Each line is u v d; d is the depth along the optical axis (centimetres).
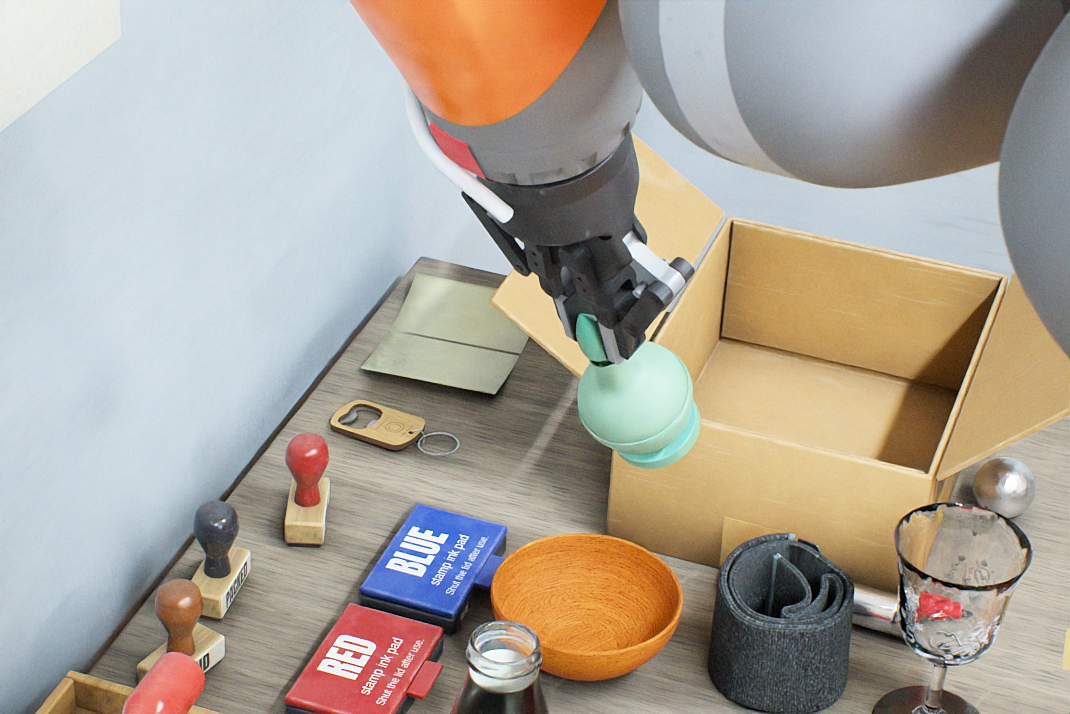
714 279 177.3
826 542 157.2
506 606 152.3
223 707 147.9
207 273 158.8
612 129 106.0
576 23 97.9
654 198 174.2
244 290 165.6
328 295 181.7
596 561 155.8
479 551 158.6
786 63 79.7
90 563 151.7
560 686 150.9
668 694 150.7
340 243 181.6
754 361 182.3
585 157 106.3
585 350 123.9
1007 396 154.3
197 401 162.2
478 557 158.1
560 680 151.4
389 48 100.8
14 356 135.5
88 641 154.2
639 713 149.1
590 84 102.1
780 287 179.4
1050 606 159.8
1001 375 158.1
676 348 169.9
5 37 125.9
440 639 151.6
